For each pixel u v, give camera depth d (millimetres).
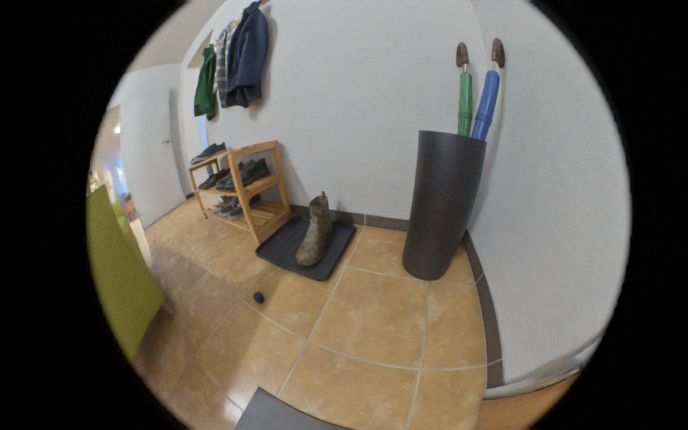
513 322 181
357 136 608
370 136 593
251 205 835
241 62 365
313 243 605
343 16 295
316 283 505
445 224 371
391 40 342
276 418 94
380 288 485
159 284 287
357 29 335
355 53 411
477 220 534
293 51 437
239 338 275
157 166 808
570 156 76
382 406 158
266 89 576
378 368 254
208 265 510
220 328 279
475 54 258
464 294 414
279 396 158
